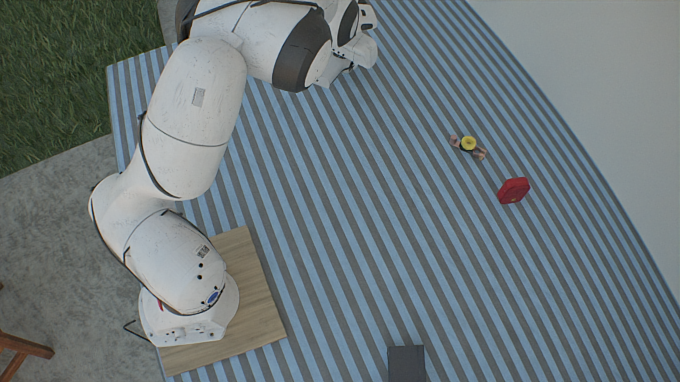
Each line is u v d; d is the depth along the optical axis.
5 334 1.240
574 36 1.014
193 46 0.462
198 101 0.468
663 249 0.919
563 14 1.020
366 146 1.110
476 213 1.023
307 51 0.505
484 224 1.010
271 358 0.857
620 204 1.040
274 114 1.155
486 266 0.959
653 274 0.940
